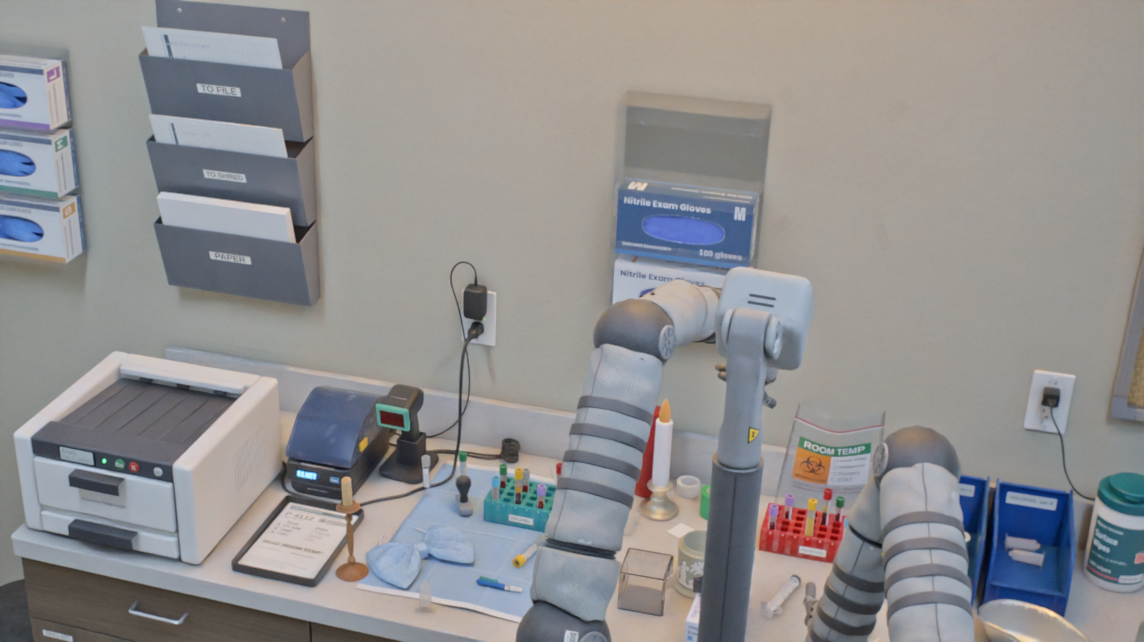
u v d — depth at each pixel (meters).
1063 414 2.680
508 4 2.716
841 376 2.798
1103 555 2.625
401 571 2.668
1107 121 2.457
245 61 2.845
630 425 1.920
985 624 2.478
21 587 3.518
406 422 2.885
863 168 2.624
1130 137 2.455
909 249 2.656
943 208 2.606
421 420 3.124
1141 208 2.496
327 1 2.831
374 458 2.997
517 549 2.762
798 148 2.648
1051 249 2.573
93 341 3.355
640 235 2.734
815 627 2.060
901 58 2.526
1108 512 2.594
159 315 3.264
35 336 3.406
